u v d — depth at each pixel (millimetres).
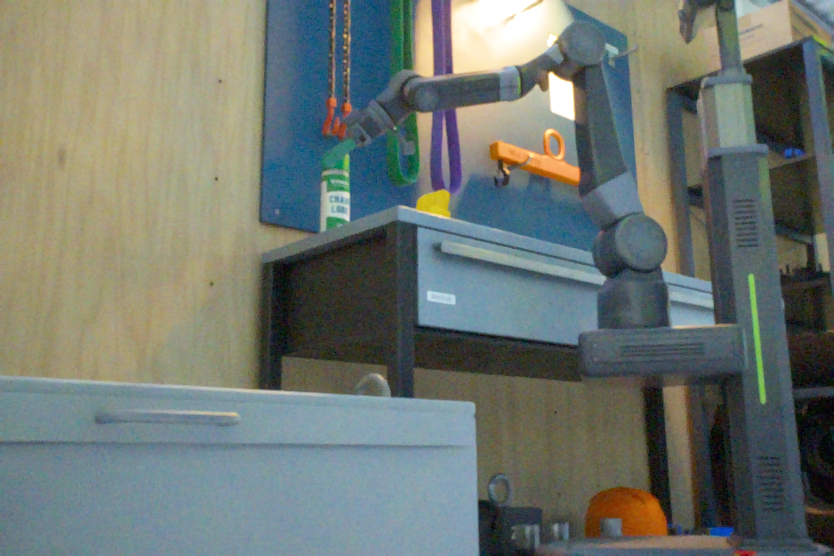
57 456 638
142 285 1871
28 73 1785
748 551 1407
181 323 1916
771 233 1649
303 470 777
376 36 2454
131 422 638
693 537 1806
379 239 1799
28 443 626
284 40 2230
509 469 2529
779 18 3240
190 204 1983
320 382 2137
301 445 780
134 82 1942
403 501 846
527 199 2780
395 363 1642
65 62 1842
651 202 3301
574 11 3150
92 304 1790
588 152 1760
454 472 898
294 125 2204
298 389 2091
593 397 2853
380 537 820
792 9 3241
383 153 2393
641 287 1671
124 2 1960
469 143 2640
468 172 2614
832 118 3745
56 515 630
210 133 2051
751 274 1625
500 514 2148
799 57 3177
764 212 1650
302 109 2230
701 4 1775
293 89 2222
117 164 1881
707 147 1740
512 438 2560
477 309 1803
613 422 2901
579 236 2932
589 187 1753
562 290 2004
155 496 682
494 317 1834
